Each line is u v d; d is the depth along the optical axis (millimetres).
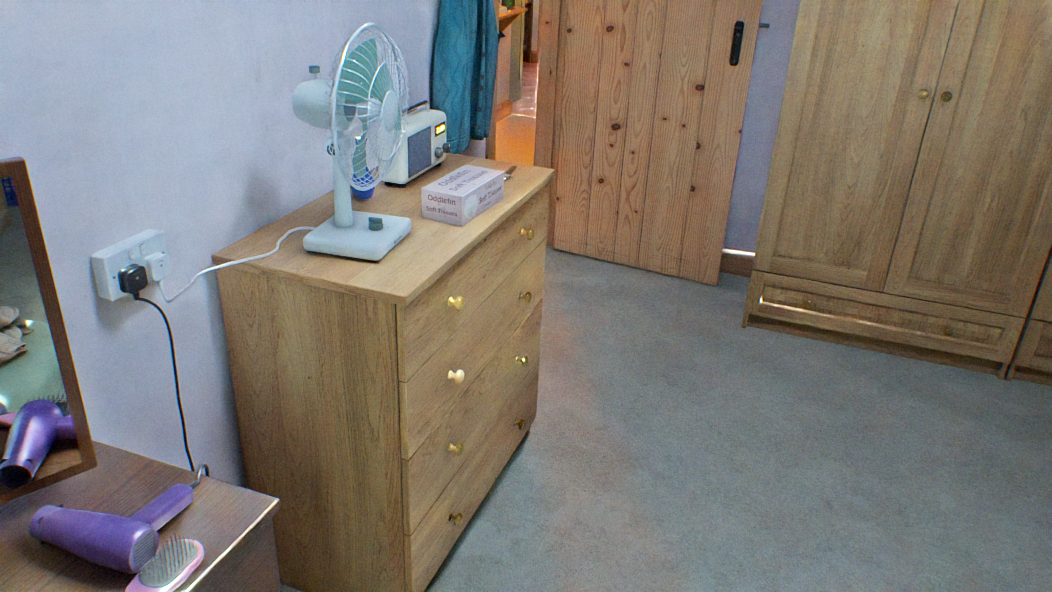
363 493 1864
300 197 2017
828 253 3201
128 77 1453
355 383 1734
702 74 3471
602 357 3212
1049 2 2623
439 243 1817
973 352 3155
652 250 3894
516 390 2434
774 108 3607
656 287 3804
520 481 2520
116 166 1466
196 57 1598
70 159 1372
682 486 2528
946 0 2719
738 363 3211
